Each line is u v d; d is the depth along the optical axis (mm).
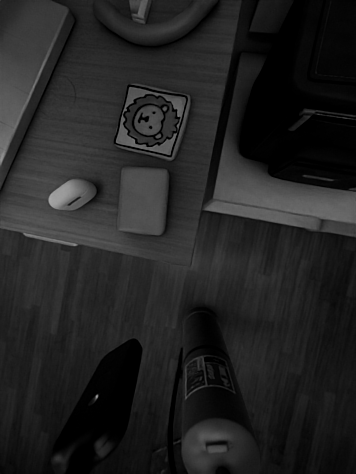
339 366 969
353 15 209
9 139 244
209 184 626
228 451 418
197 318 922
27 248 1133
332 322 968
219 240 1018
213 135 233
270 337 1001
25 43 239
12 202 262
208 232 1024
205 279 1030
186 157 237
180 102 228
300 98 228
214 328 846
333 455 979
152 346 1066
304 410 990
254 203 460
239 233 1007
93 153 249
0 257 1152
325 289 969
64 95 252
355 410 965
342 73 210
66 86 251
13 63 241
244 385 1019
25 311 1142
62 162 254
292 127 261
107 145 247
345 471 975
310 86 216
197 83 234
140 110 233
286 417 1000
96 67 247
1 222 265
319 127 266
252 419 1018
